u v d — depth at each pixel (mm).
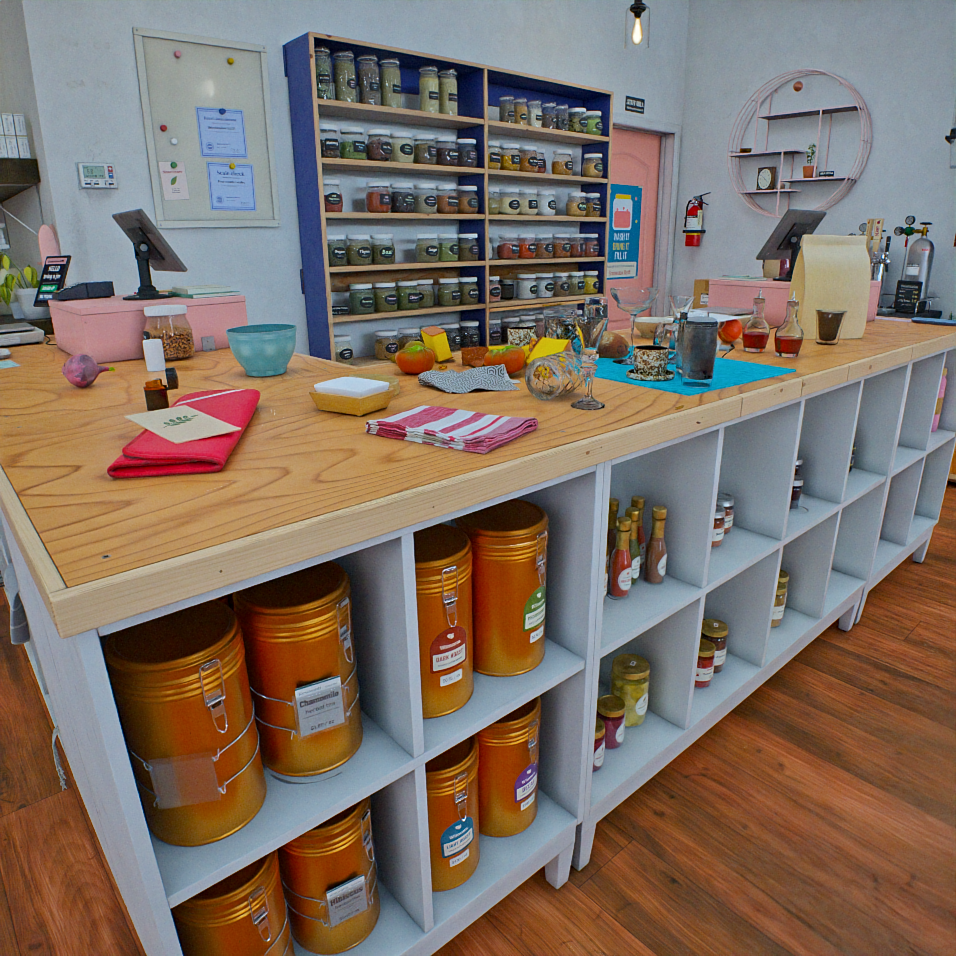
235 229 3001
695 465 1385
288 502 806
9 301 2654
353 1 3082
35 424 1182
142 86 2596
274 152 3006
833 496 1898
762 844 1483
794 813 1563
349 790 917
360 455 980
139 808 703
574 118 3908
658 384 1413
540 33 3835
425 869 1056
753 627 1778
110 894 1372
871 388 2087
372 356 3566
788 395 1452
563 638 1237
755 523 1708
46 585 612
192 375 1604
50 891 1373
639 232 5018
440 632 1013
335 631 902
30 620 1255
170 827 816
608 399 1303
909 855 1434
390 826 1100
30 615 1209
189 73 2703
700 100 4723
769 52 4287
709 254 4956
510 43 3717
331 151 2969
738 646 1827
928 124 3721
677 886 1390
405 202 3277
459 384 1415
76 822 1552
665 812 1580
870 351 1850
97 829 1222
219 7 2719
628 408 1232
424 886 1065
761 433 1641
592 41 4110
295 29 2945
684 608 1488
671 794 1633
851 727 1840
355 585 989
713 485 1363
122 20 2507
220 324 1990
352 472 908
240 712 826
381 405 1233
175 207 2803
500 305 3824
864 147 4006
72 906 1341
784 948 1249
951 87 3591
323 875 1003
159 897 744
